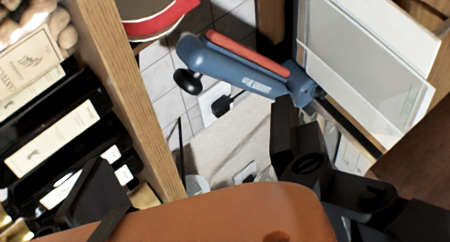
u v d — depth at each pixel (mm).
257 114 1340
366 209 117
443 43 721
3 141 500
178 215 110
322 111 1246
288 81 1048
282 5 1025
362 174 1437
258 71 909
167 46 890
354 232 128
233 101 1119
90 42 425
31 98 618
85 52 499
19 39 407
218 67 788
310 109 1272
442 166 401
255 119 1352
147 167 654
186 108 1068
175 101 1023
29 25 406
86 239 116
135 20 530
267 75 943
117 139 583
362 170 1422
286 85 1066
